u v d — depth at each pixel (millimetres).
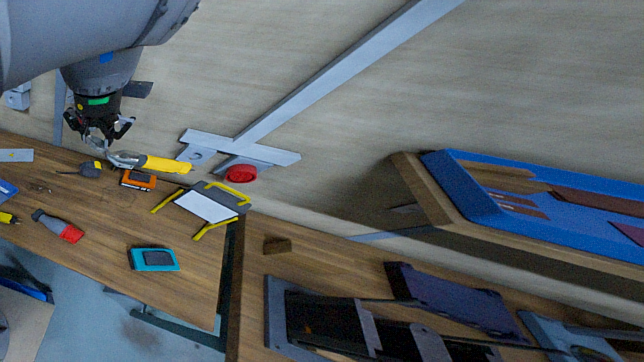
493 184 354
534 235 295
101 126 369
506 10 268
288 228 718
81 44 133
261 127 486
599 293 515
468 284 603
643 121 294
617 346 507
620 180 349
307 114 451
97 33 130
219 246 624
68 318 1188
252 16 363
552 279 534
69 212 698
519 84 311
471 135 376
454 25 292
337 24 333
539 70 294
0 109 887
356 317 416
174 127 613
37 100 751
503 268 563
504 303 571
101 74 238
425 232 564
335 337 427
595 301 536
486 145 379
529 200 342
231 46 408
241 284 599
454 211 331
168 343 1118
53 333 1141
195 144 600
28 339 545
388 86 367
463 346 400
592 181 349
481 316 521
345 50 353
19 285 1132
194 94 512
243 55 412
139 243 627
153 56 479
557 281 533
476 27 287
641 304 497
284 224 729
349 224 648
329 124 450
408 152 428
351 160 492
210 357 1081
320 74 375
